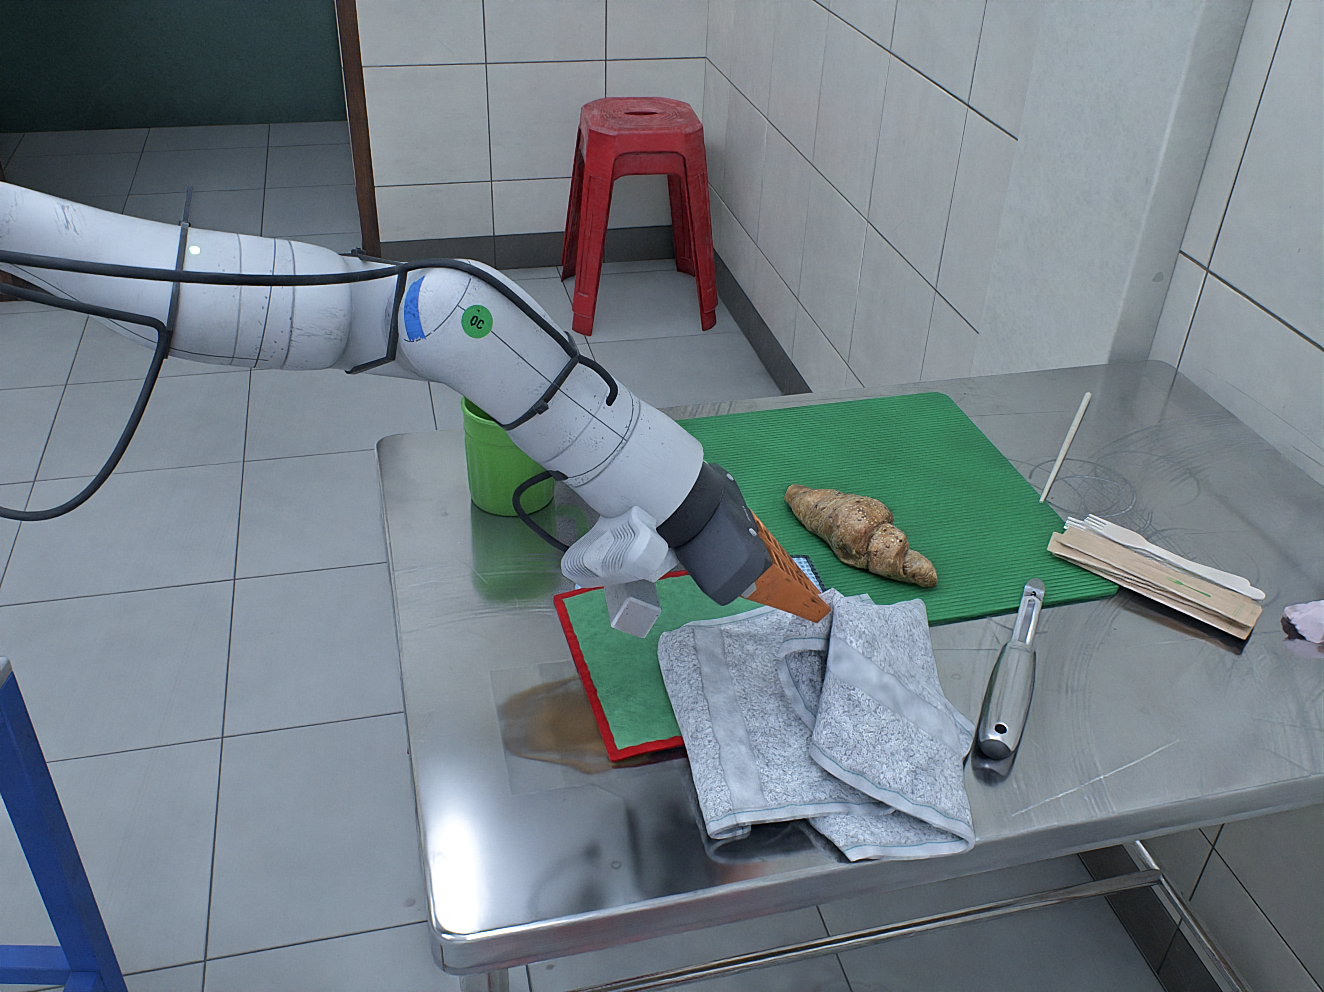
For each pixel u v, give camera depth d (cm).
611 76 312.1
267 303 62.2
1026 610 100.0
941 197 194.7
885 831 80.6
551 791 83.2
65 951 128.8
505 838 79.7
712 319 309.1
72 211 59.4
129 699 193.2
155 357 60.1
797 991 154.8
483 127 311.6
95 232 59.5
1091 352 147.5
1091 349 147.5
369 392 276.4
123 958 155.0
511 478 107.1
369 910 162.3
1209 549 109.5
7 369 278.9
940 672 94.6
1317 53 115.9
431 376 67.5
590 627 96.7
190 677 197.8
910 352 212.2
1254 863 137.2
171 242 60.8
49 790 118.0
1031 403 130.6
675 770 85.2
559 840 79.8
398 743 187.5
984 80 177.5
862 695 80.5
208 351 62.6
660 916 76.7
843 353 243.1
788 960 135.4
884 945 160.9
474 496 110.2
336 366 68.6
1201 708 92.3
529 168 320.4
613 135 281.0
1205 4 122.2
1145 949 160.4
